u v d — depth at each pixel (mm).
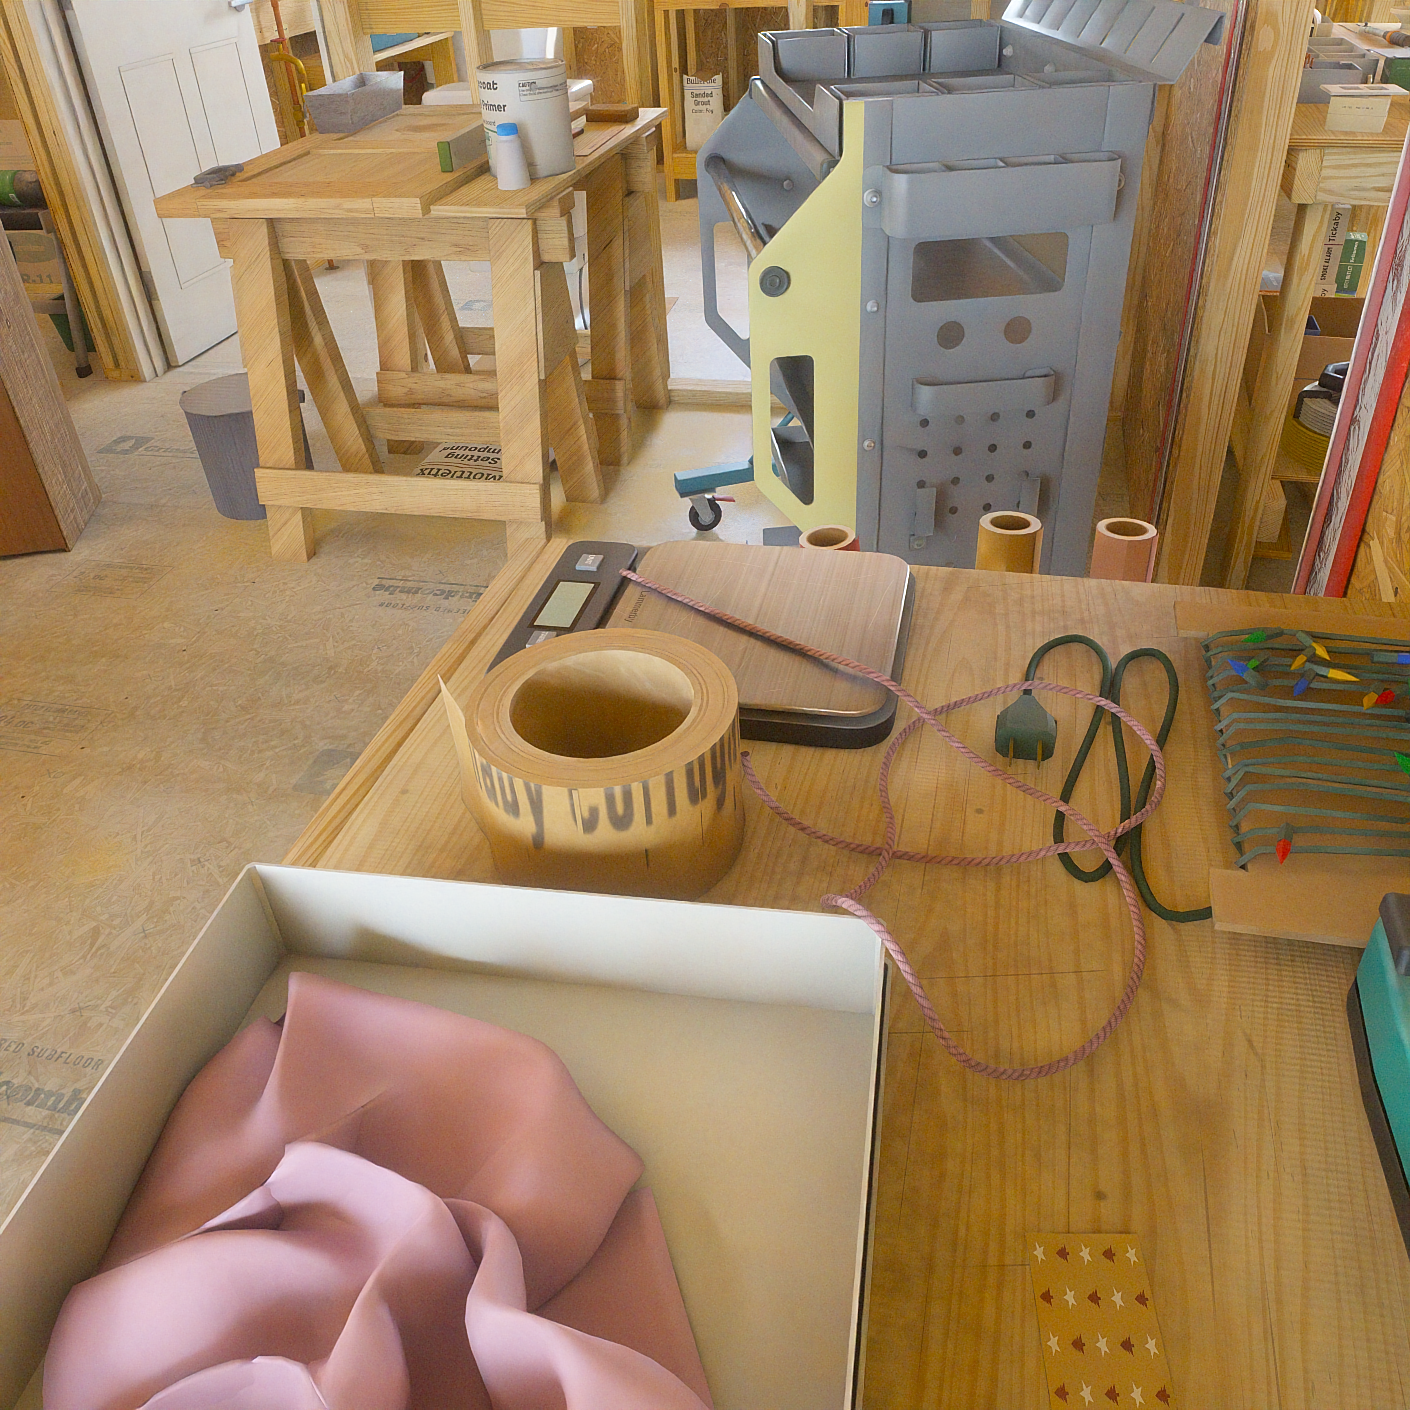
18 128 4238
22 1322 341
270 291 2443
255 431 2575
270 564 2673
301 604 2520
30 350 2682
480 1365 312
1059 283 1642
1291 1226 369
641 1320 350
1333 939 445
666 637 531
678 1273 364
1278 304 2112
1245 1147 392
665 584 668
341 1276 337
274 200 2202
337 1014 429
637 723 546
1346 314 2655
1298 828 481
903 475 1539
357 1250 343
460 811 552
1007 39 1735
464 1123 406
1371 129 1832
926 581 700
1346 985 444
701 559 690
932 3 5028
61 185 3384
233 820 1955
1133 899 480
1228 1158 389
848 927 418
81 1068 1557
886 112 1284
